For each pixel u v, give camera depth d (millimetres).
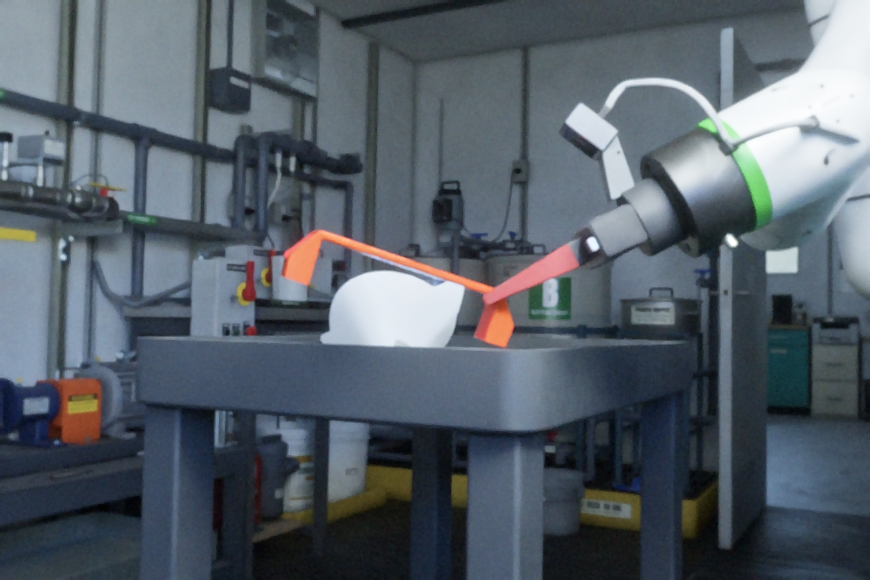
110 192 2823
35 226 2872
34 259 2868
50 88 2926
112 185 3158
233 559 2672
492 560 709
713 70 4356
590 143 722
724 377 3321
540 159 4777
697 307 3847
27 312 2844
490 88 4943
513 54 4884
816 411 8360
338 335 1032
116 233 2825
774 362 8608
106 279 3132
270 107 3969
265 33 3845
